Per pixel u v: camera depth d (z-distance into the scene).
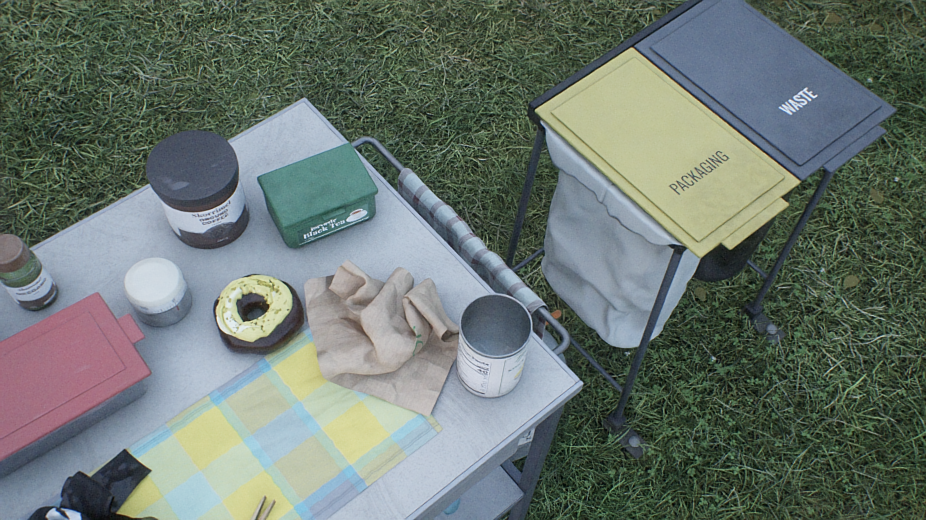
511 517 1.515
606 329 1.714
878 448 1.865
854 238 2.119
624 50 1.500
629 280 1.545
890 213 2.143
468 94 2.275
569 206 1.560
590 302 1.697
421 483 0.985
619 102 1.436
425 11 2.436
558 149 1.432
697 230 1.321
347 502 0.972
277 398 1.028
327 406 1.024
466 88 2.309
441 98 2.297
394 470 0.991
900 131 2.245
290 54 2.354
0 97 2.252
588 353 1.955
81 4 2.397
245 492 0.973
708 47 1.497
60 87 2.271
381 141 2.224
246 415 1.017
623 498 1.802
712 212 1.337
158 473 0.983
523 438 1.668
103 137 2.204
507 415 1.026
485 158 2.208
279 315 1.042
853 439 1.870
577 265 1.647
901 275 2.074
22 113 2.230
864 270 2.078
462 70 2.331
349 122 2.251
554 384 1.047
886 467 1.853
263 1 2.436
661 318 1.665
